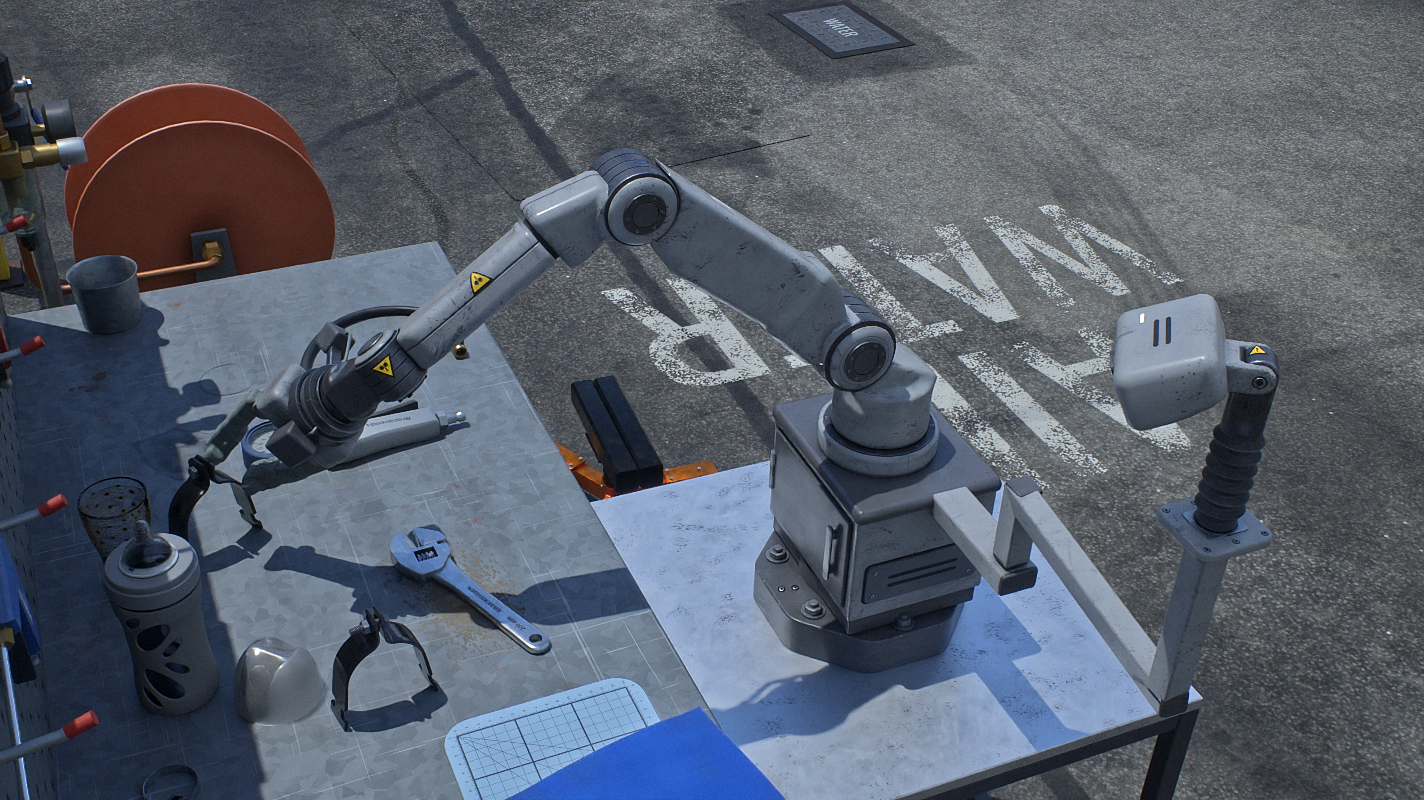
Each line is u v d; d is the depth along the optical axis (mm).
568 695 1294
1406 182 4122
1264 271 3692
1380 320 3517
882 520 1469
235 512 1487
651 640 1356
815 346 1411
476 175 3995
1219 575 1084
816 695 1552
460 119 4275
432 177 3978
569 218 1228
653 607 1653
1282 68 4770
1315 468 3035
